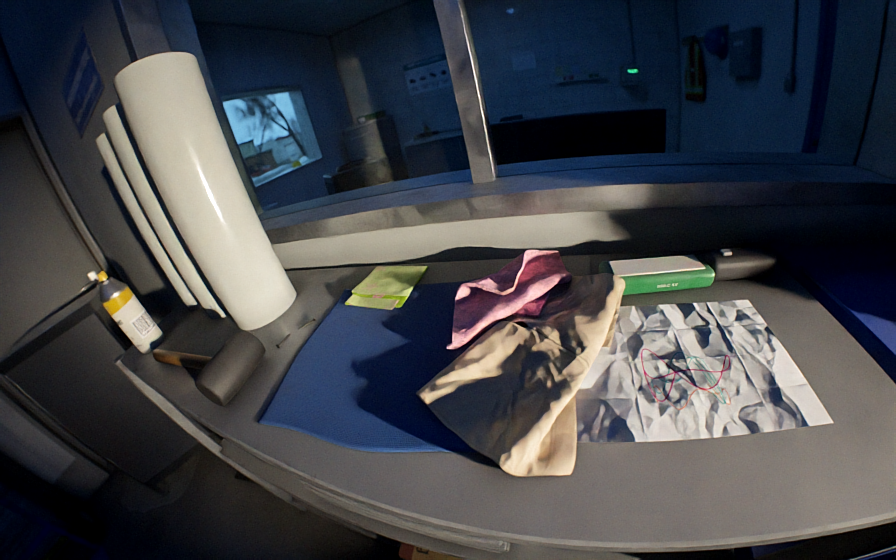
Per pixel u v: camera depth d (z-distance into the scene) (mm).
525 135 659
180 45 520
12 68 573
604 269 337
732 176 317
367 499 190
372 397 281
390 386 290
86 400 702
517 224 450
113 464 772
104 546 669
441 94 3389
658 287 301
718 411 171
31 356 541
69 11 373
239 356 319
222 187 360
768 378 171
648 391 211
